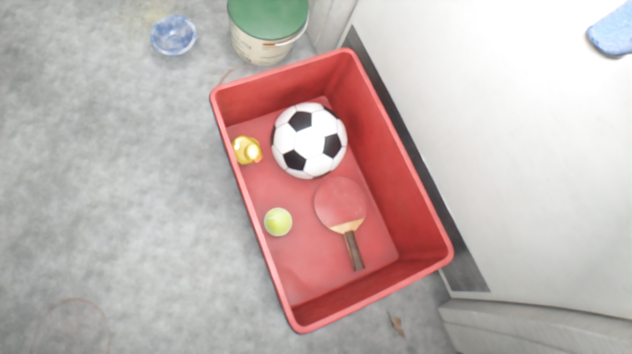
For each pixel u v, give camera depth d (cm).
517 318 64.8
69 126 110.1
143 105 115.4
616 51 35.1
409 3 85.1
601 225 51.1
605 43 35.1
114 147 108.1
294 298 90.4
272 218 95.3
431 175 89.9
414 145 94.5
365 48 107.5
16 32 124.6
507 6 60.3
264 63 122.6
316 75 107.3
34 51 121.6
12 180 100.4
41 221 95.7
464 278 84.3
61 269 90.1
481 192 74.3
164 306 87.9
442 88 80.4
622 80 44.8
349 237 97.3
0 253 90.5
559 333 56.9
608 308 53.0
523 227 65.0
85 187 101.6
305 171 95.8
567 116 53.2
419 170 94.5
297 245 97.4
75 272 90.1
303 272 93.8
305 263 95.0
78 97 115.0
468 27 69.8
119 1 133.8
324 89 117.0
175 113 114.9
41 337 82.1
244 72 123.4
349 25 113.4
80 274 90.0
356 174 108.2
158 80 120.0
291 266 94.5
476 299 82.7
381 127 94.8
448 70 77.5
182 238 96.9
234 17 111.3
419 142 92.4
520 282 68.0
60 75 118.1
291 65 98.9
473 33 68.9
